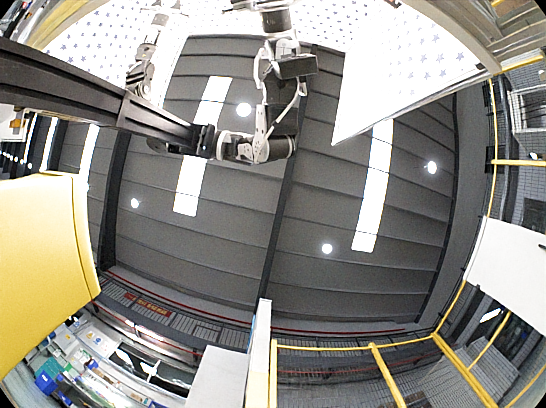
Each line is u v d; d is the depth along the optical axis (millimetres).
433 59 243
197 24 822
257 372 1162
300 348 1499
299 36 912
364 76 680
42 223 409
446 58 201
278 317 7960
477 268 894
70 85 93
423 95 287
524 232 480
